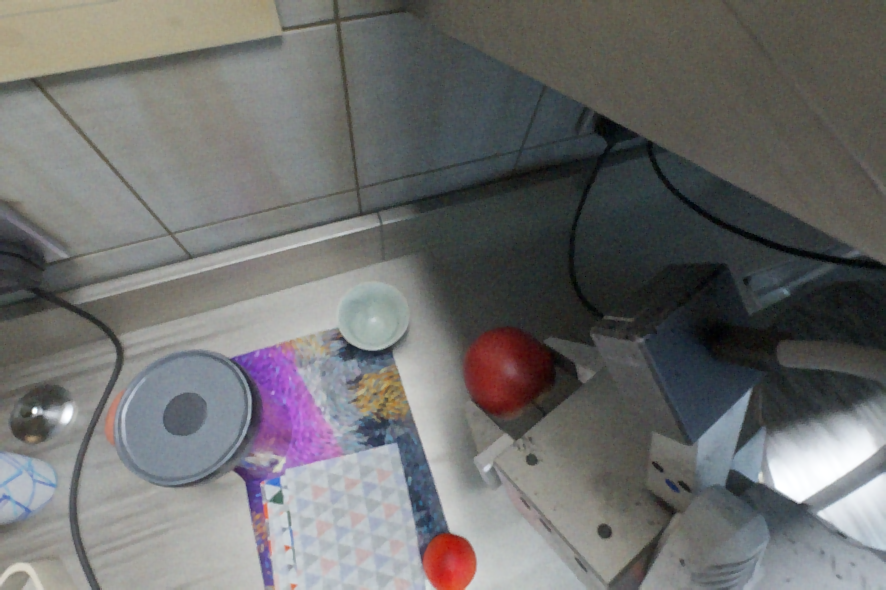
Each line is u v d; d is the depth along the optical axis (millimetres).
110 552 487
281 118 384
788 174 98
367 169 482
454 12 241
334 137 424
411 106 421
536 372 294
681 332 134
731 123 107
